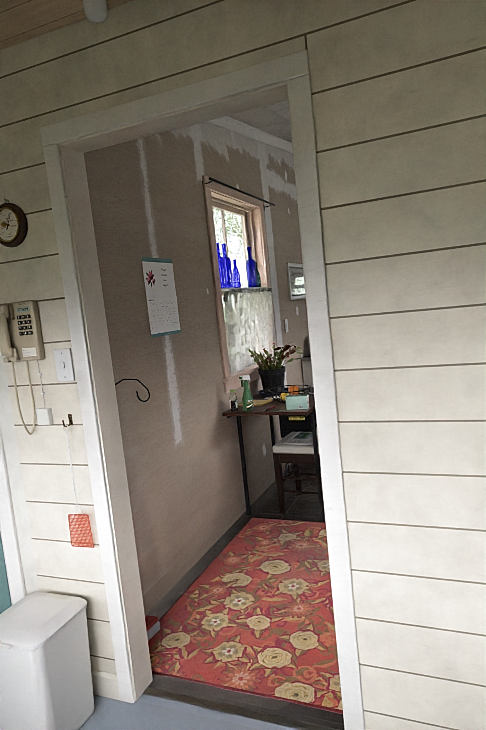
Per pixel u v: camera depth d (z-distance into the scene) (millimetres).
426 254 1361
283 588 2598
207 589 2662
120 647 1934
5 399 1992
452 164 1309
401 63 1320
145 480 2551
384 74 1338
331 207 1434
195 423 3040
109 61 1624
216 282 3352
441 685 1513
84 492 1912
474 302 1335
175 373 2861
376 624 1560
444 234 1338
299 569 2764
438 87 1297
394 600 1528
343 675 1609
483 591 1430
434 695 1525
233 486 3476
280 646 2168
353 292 1445
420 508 1461
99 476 1857
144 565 2510
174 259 2912
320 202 1443
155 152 2787
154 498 2615
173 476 2790
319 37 1384
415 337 1401
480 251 1313
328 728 1745
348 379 1485
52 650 1741
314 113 1416
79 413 1868
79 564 1971
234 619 2385
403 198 1362
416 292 1383
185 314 2995
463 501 1415
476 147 1285
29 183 1805
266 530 3276
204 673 2056
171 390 2814
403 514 1482
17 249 1866
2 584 2144
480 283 1324
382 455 1480
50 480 1966
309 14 1385
